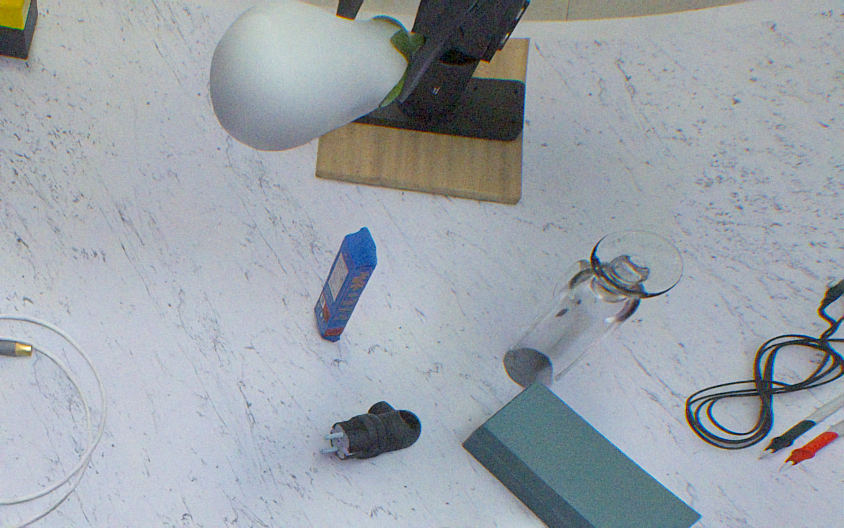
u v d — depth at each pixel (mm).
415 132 820
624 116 850
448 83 775
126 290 747
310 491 679
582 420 668
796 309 767
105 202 784
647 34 889
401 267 772
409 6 1934
